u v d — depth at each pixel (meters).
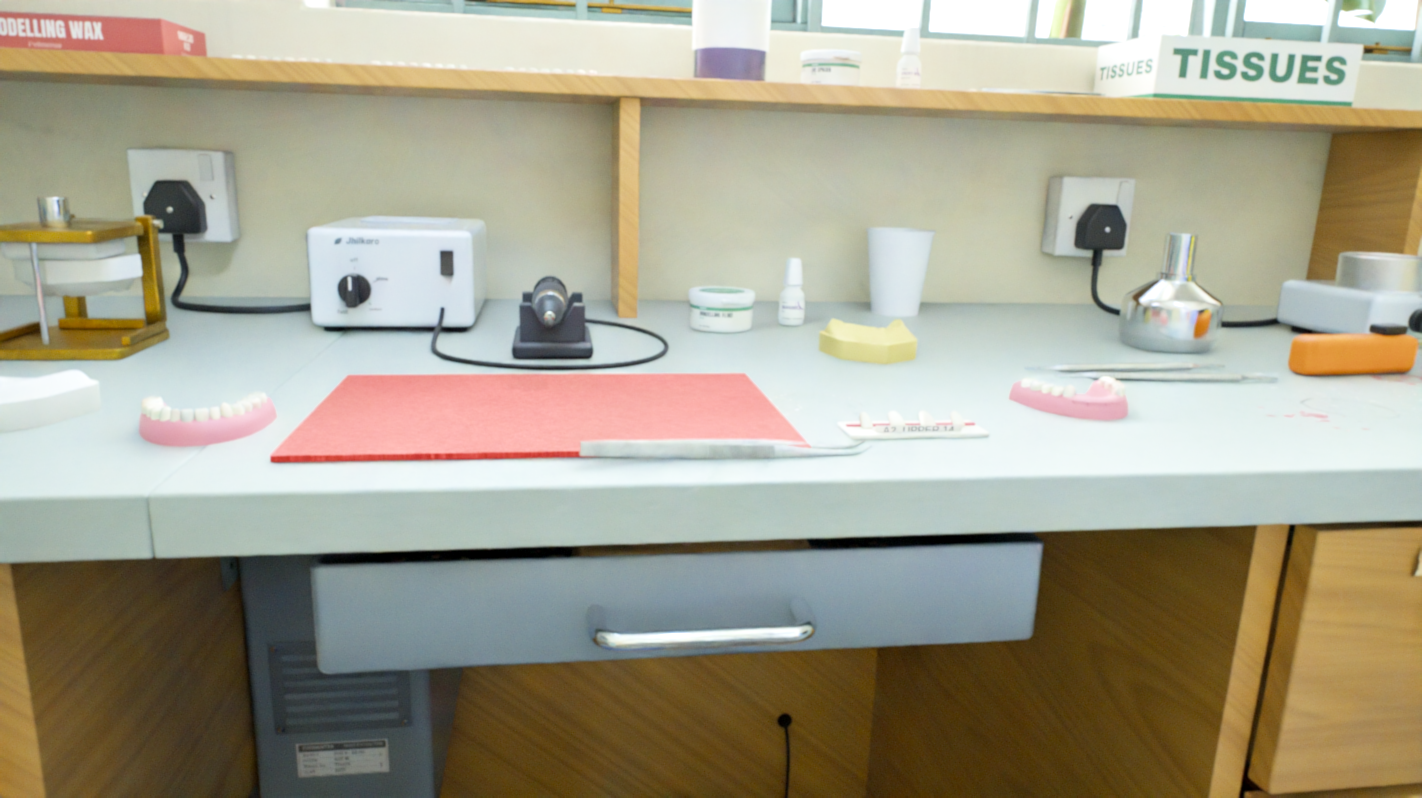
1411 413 0.618
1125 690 0.644
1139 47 0.953
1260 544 0.525
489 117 0.965
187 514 0.409
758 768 1.159
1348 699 0.538
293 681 0.745
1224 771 0.560
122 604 0.538
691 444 0.472
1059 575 0.728
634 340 0.792
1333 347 0.719
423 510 0.424
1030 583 0.492
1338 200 1.097
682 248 1.026
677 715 1.125
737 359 0.727
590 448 0.463
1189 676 0.579
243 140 0.936
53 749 0.464
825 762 1.171
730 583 0.466
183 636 0.625
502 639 0.456
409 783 0.786
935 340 0.835
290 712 0.753
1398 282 0.864
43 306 0.644
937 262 1.072
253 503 0.412
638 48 0.970
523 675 1.083
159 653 0.588
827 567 0.472
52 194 0.923
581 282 1.018
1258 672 0.546
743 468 0.464
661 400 0.577
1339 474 0.492
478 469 0.450
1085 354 0.790
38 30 0.785
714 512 0.445
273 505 0.414
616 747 1.123
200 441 0.474
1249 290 1.139
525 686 1.086
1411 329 0.842
